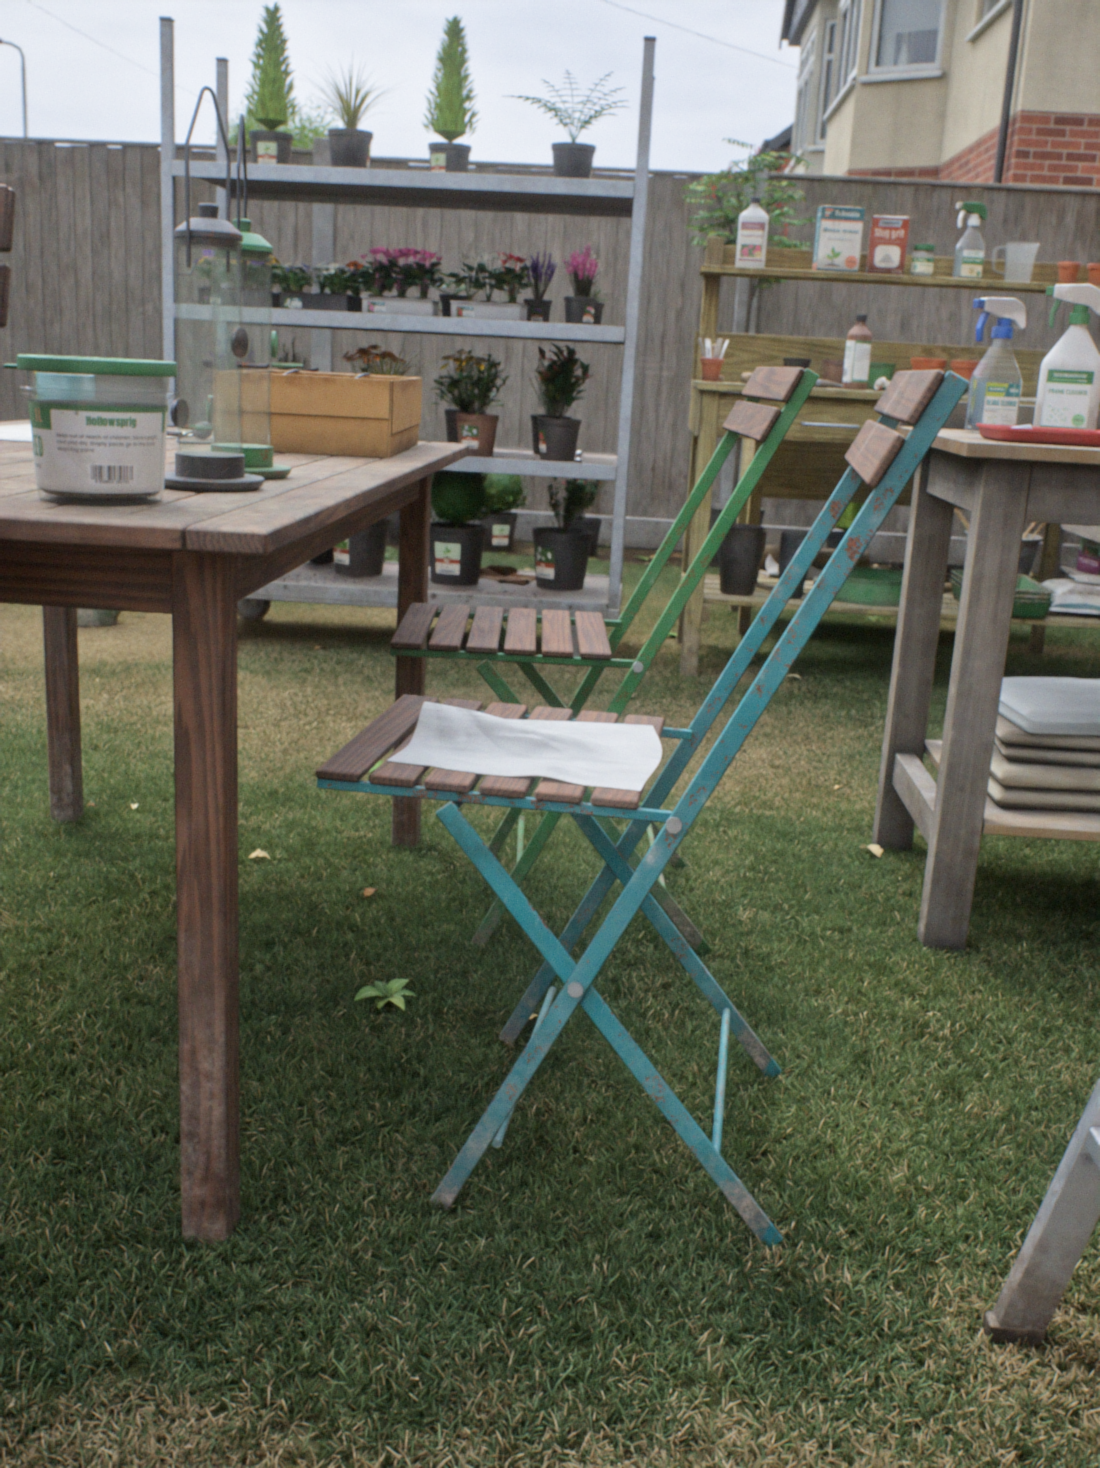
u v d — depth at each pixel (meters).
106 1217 1.456
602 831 1.778
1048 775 2.276
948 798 2.204
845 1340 1.322
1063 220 6.620
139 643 4.235
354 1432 1.174
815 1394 1.259
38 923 2.160
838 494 1.641
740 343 4.475
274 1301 1.336
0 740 3.122
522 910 1.418
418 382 2.369
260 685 3.798
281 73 4.029
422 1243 1.434
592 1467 1.158
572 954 2.159
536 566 4.382
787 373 2.028
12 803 2.705
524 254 6.814
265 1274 1.387
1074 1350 1.334
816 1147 1.655
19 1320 1.291
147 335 7.031
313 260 6.860
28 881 2.344
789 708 3.815
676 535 2.412
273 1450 1.163
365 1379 1.244
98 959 2.055
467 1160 1.487
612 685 4.007
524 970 2.087
